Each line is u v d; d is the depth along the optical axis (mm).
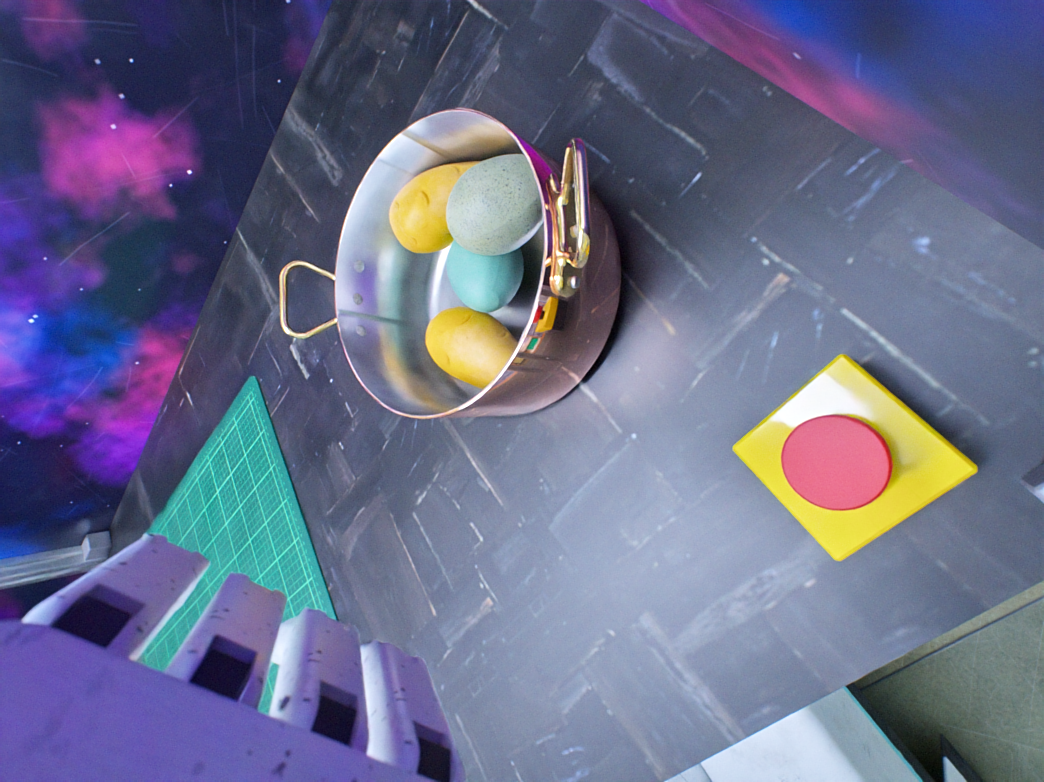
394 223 384
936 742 797
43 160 550
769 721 297
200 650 82
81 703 59
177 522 816
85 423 818
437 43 480
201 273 741
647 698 342
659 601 339
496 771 418
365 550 528
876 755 602
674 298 337
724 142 320
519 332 411
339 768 71
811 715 581
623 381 358
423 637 473
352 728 88
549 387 346
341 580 552
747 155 312
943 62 168
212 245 720
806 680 286
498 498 423
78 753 55
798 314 293
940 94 185
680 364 334
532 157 289
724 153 320
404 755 89
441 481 464
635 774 346
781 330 298
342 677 100
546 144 402
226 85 591
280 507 627
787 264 297
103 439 860
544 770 390
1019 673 743
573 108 388
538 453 400
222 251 735
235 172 666
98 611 78
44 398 748
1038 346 234
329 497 569
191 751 62
